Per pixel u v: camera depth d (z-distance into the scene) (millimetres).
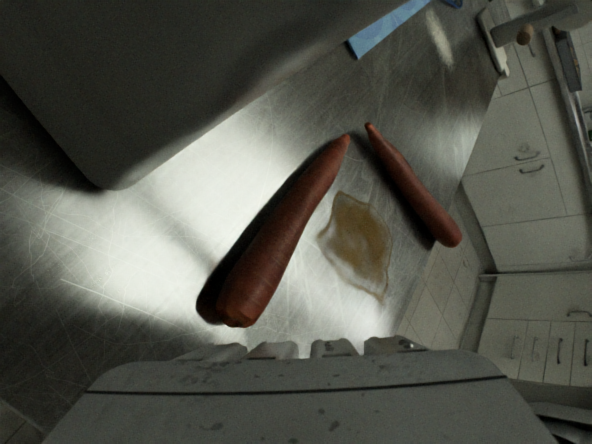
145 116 86
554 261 2313
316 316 243
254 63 61
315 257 249
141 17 63
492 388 55
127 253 164
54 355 137
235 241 206
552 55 1539
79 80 91
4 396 122
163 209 179
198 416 54
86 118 104
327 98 280
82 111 102
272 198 229
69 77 93
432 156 397
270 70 63
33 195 139
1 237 130
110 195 161
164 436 50
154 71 72
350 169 289
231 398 59
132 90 81
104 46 75
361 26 54
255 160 223
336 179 275
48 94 108
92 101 95
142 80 76
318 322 243
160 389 61
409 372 62
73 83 94
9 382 124
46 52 91
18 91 121
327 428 51
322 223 258
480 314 2502
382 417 52
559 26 549
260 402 57
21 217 135
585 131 2073
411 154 363
